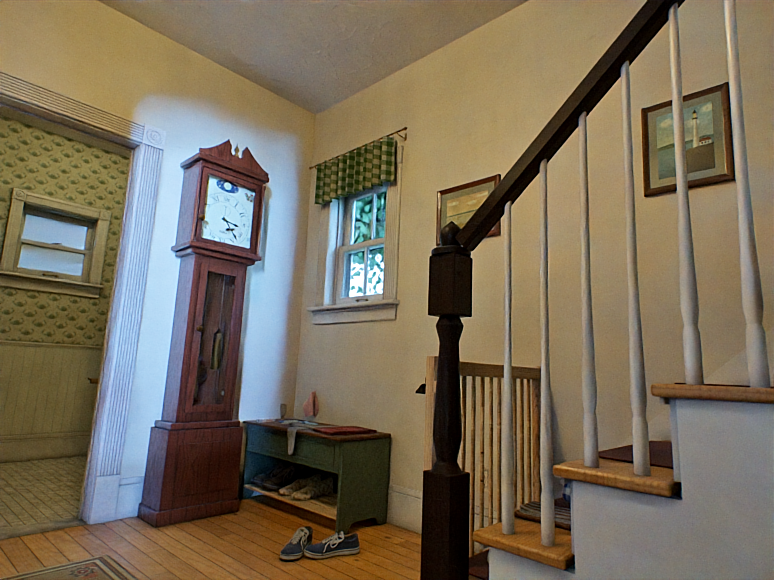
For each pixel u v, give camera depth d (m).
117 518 2.531
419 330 2.720
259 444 2.962
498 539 1.228
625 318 1.982
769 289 1.680
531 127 2.423
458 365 1.467
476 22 2.721
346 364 3.092
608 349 2.009
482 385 1.808
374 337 2.956
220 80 3.197
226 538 2.309
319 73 3.243
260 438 2.965
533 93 2.446
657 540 1.003
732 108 1.067
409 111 3.048
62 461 3.945
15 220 4.006
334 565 2.039
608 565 1.058
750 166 1.772
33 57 2.455
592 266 2.107
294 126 3.608
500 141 2.539
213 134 3.127
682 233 1.091
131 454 2.619
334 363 3.173
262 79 3.339
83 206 4.364
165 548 2.156
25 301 4.018
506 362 1.342
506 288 1.377
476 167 2.620
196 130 3.045
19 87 2.384
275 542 2.280
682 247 1.086
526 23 2.541
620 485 1.054
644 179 1.993
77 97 2.580
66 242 4.389
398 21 2.738
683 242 1.086
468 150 2.676
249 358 3.175
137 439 2.646
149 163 2.801
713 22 1.932
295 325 3.461
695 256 1.846
